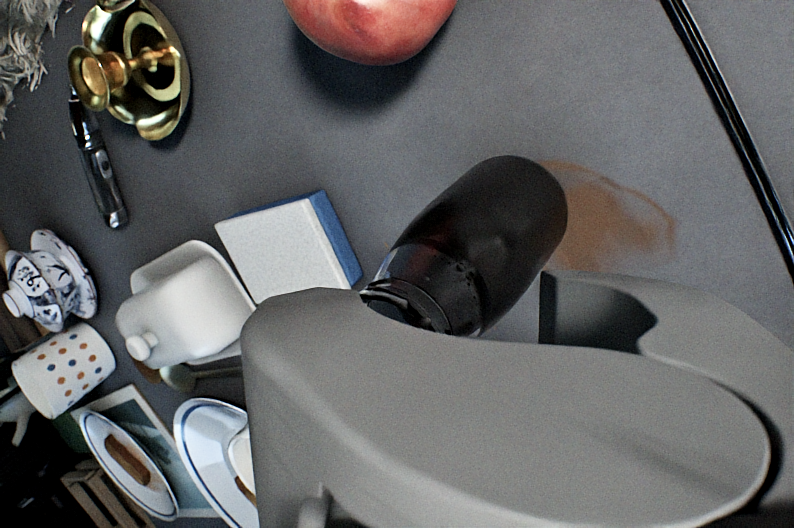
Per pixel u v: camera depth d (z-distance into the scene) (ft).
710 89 0.832
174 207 1.677
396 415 0.242
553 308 0.488
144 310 1.635
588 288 0.435
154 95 1.474
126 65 1.317
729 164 0.865
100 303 2.238
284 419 0.286
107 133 1.683
